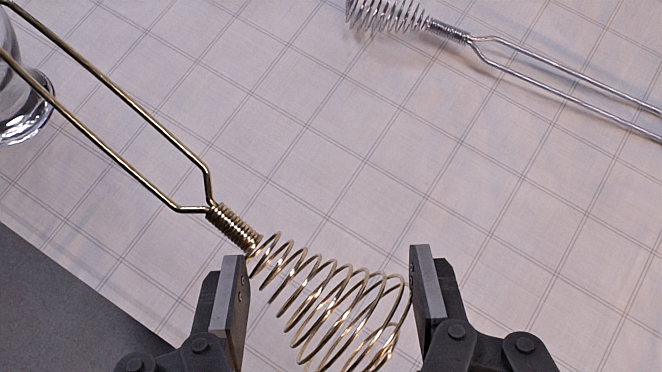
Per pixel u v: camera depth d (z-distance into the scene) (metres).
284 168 0.396
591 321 0.361
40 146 0.402
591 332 0.359
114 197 0.389
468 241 0.379
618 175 0.395
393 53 0.428
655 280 0.370
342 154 0.400
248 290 0.209
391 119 0.409
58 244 0.378
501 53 0.428
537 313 0.363
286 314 0.363
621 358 0.353
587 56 0.428
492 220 0.384
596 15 0.440
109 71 0.422
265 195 0.390
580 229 0.382
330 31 0.434
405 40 0.432
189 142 0.403
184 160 0.398
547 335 0.358
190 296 0.366
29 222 0.383
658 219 0.384
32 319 1.107
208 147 0.402
